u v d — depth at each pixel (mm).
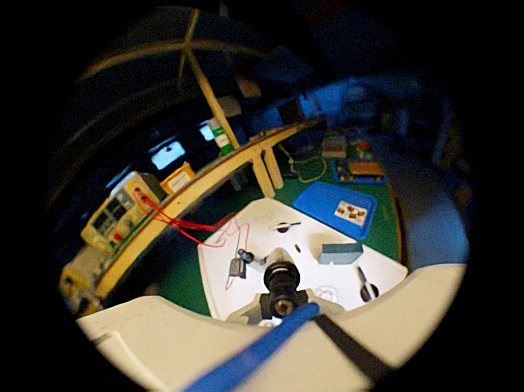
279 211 488
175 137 2989
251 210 584
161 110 470
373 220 262
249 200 740
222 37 580
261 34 671
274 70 2206
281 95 1494
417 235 342
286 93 1411
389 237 187
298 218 409
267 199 598
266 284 80
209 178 368
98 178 1071
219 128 424
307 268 250
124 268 160
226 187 1096
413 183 627
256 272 302
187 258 506
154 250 743
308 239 321
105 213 147
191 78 462
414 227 402
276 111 5408
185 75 1135
